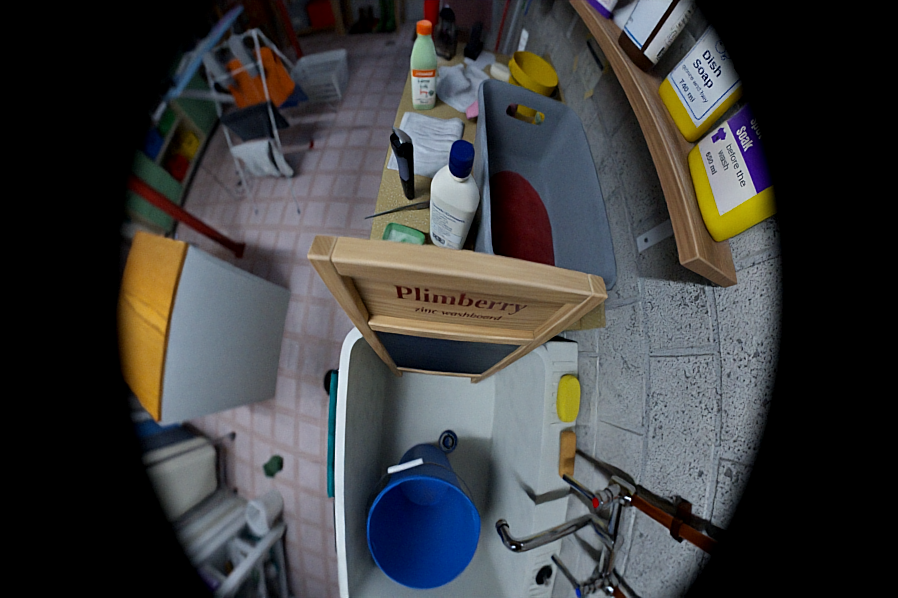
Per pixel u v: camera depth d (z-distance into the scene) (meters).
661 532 0.140
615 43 0.156
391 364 0.475
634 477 0.218
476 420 0.656
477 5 1.141
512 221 0.426
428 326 0.263
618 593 0.144
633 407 0.255
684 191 0.106
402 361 0.463
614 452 0.274
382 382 0.618
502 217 0.425
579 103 0.423
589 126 0.399
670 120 0.136
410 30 1.897
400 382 0.653
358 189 1.365
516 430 0.492
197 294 0.482
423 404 0.648
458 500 0.507
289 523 0.857
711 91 0.084
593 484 0.303
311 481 0.956
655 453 0.193
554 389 0.402
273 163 1.094
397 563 0.355
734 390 0.100
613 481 0.231
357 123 1.489
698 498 0.108
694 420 0.145
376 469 0.540
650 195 0.245
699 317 0.160
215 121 1.292
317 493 0.945
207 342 0.538
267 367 0.956
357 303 0.214
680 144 0.127
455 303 0.219
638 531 0.176
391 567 0.336
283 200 1.282
